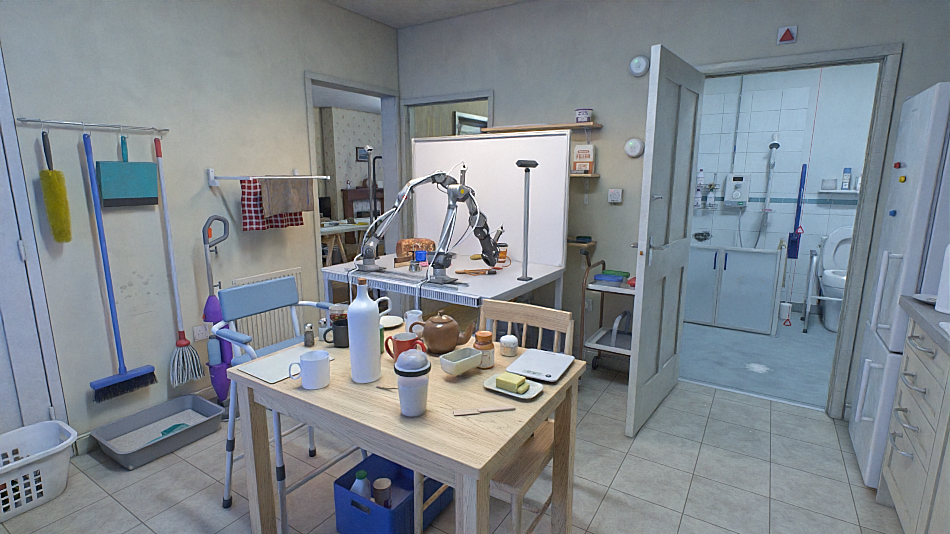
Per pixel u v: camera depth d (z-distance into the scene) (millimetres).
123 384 2388
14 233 2042
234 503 1978
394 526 1650
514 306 1831
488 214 2992
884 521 1880
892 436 1753
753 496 2025
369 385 1407
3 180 1996
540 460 1528
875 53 2338
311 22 3195
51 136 2112
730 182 4787
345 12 3429
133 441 2377
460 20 3567
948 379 1415
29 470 1900
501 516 1905
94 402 2355
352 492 1722
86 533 1812
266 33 2928
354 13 3500
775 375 3241
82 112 2197
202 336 2774
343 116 8597
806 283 4403
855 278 2524
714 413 2729
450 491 1962
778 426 2589
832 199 4439
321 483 2107
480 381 1435
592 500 1999
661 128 2237
